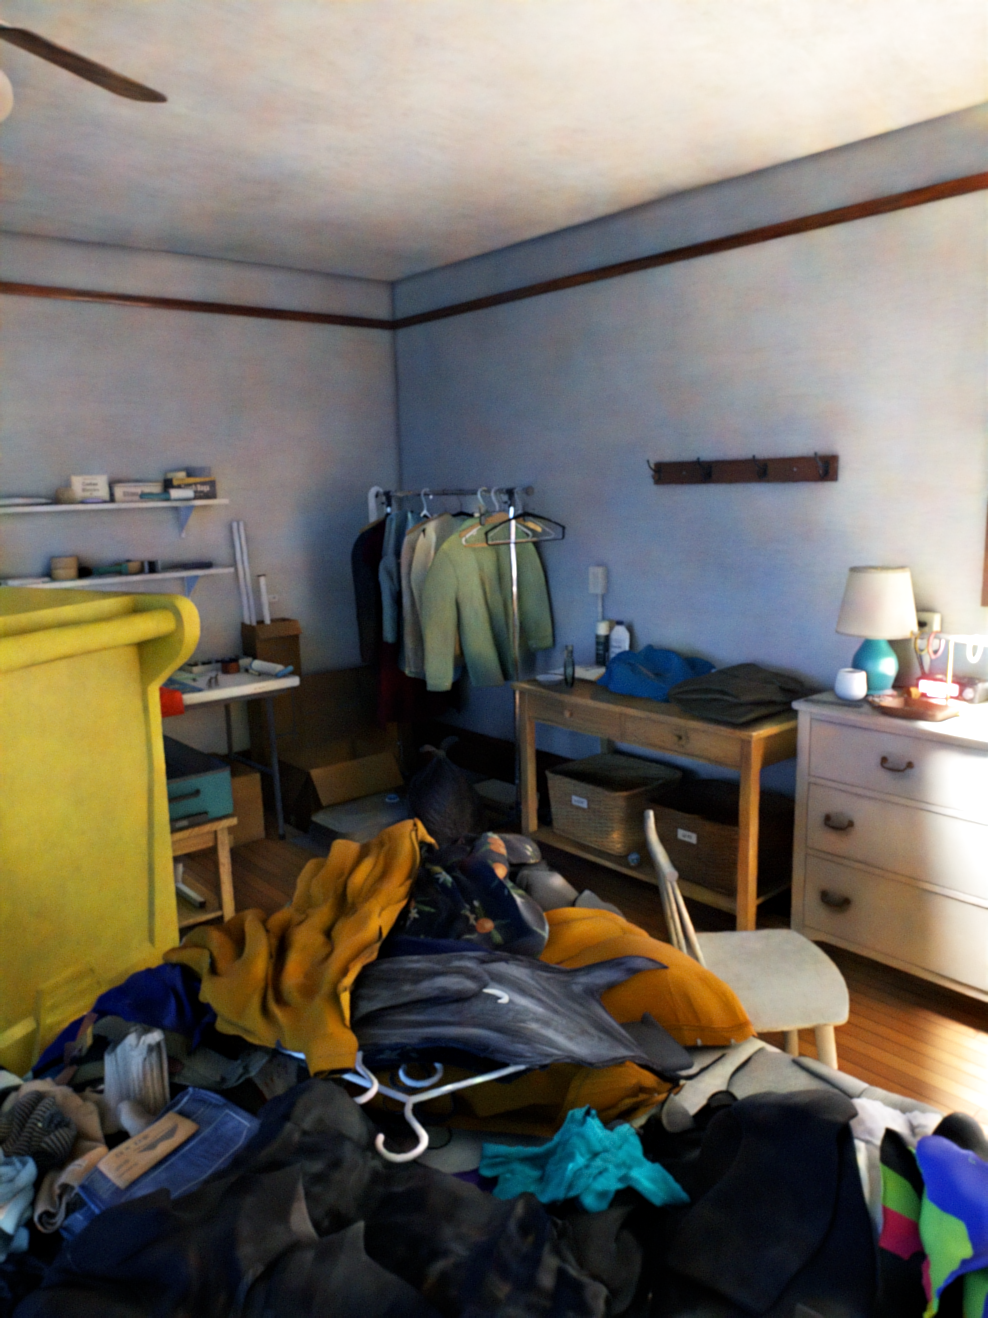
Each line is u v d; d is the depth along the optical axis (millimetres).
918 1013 2746
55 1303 832
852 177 3053
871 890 2824
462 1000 1338
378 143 2945
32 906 2135
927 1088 2408
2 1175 1127
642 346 3795
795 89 2610
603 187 3458
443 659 4056
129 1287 868
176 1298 846
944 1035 2634
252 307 4467
